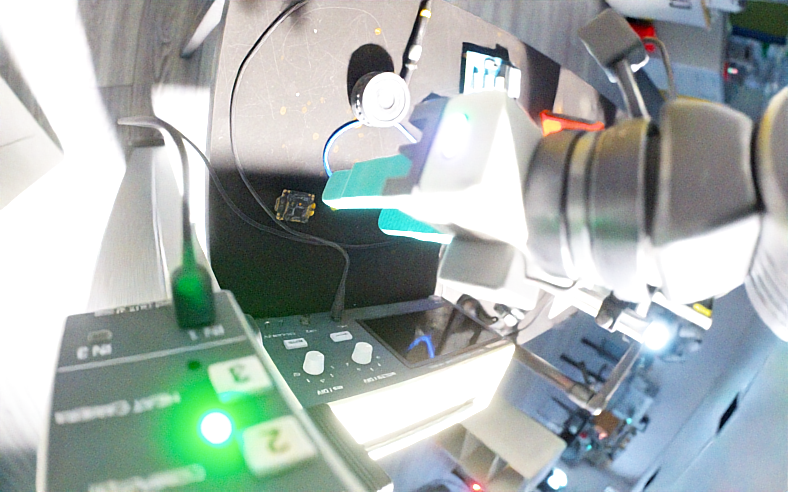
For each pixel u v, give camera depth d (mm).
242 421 87
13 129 389
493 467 2012
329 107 345
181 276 112
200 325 124
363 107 338
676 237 75
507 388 3104
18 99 486
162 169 531
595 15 1815
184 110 820
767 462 1446
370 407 306
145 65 693
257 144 315
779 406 1769
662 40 1929
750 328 4170
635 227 88
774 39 1147
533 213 120
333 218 402
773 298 67
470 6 1235
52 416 62
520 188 121
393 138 408
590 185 104
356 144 382
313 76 319
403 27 351
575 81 602
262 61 282
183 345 110
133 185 419
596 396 632
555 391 4553
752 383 2822
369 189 190
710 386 5108
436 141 127
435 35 380
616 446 6922
